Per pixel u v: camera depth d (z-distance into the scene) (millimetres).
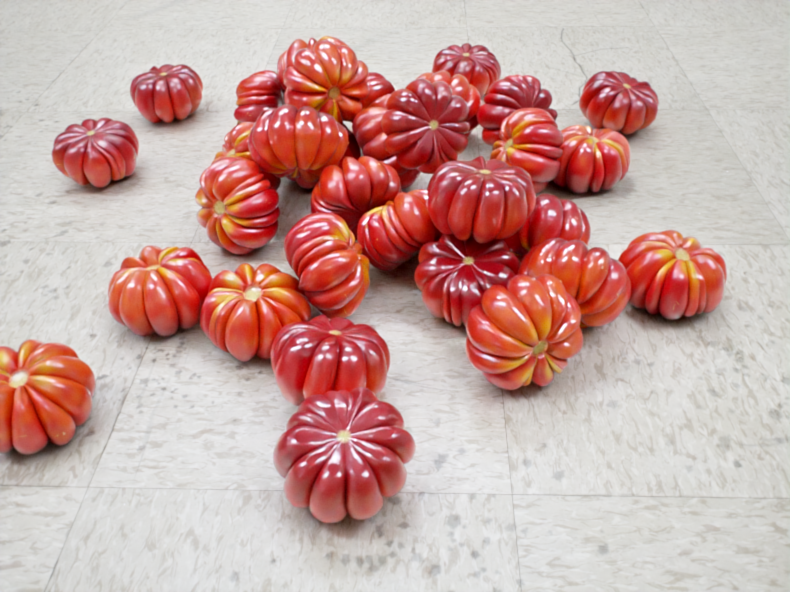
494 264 644
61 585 486
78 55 1179
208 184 719
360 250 680
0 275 743
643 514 519
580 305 623
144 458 565
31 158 926
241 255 761
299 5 1337
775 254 745
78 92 1072
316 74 780
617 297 612
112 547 507
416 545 504
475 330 571
